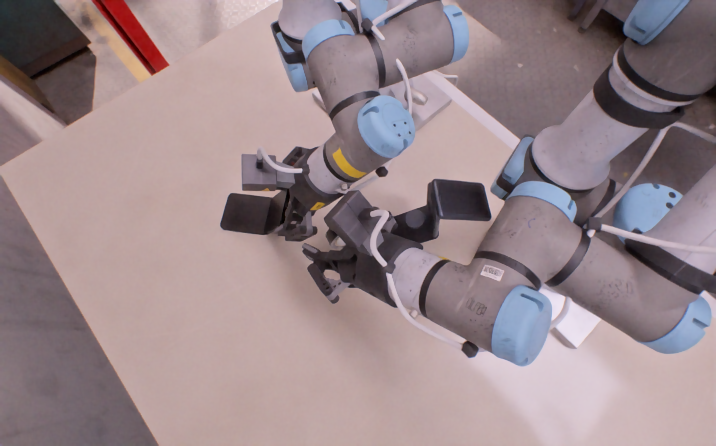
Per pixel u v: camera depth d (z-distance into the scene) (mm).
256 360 542
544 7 2037
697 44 236
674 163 1672
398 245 358
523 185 333
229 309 570
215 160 667
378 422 512
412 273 331
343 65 356
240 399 523
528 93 1820
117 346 550
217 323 562
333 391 527
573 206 316
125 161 667
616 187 412
